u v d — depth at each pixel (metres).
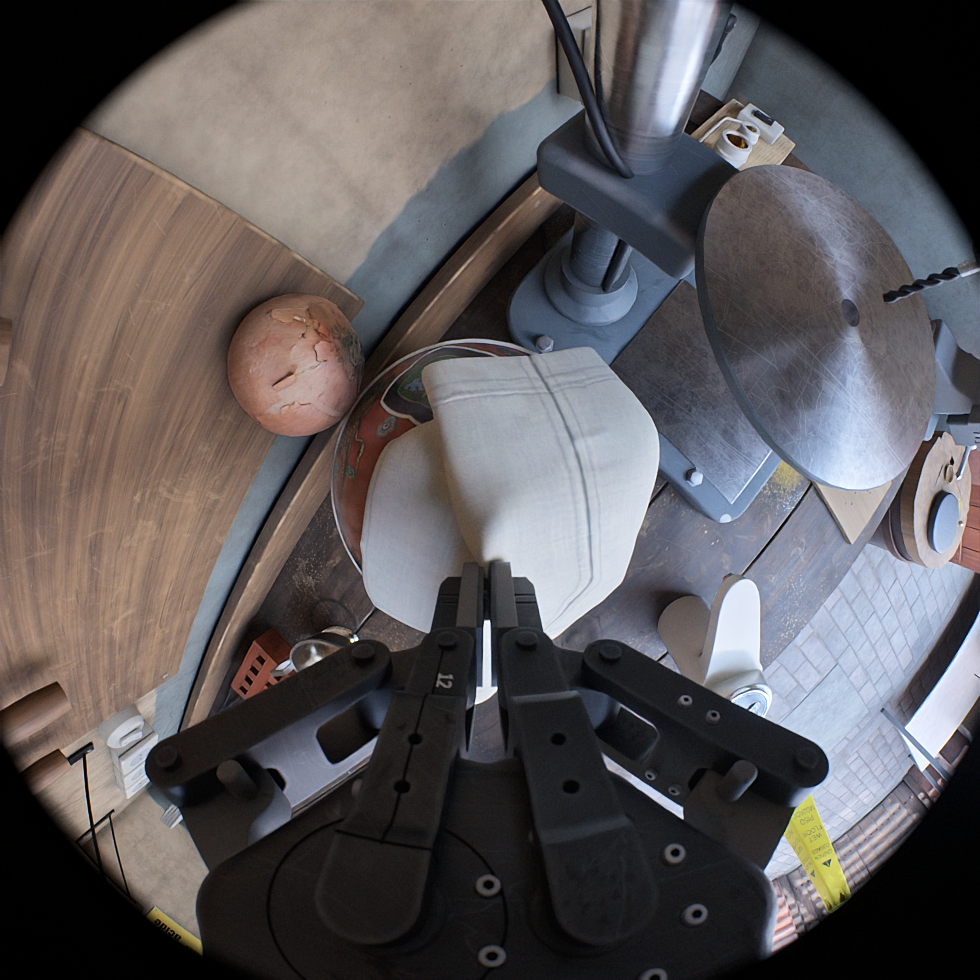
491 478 0.126
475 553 0.120
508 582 0.106
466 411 0.135
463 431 0.132
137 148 0.051
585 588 0.152
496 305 0.355
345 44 0.073
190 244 0.096
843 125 0.225
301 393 0.147
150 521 0.176
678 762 0.053
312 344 0.142
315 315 0.144
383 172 0.164
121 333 0.094
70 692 0.141
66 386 0.080
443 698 0.058
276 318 0.133
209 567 0.279
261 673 0.418
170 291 0.103
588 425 0.142
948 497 0.433
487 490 0.125
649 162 0.114
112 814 0.306
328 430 0.326
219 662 0.429
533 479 0.129
